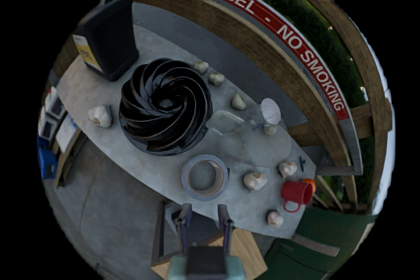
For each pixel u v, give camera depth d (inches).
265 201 14.53
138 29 11.54
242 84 54.36
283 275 27.19
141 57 11.45
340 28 3.71
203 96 9.79
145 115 8.04
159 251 12.41
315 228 34.35
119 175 31.52
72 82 7.43
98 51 5.42
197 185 11.87
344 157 15.86
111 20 4.06
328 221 31.06
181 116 8.72
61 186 17.98
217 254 2.09
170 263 2.18
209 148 12.92
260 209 14.08
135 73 8.09
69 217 17.00
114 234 25.90
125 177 32.21
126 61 9.59
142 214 31.97
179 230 4.01
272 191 15.16
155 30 42.55
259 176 12.60
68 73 6.87
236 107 14.20
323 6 3.00
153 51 12.09
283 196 15.24
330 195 33.62
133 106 7.49
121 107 8.60
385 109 3.98
